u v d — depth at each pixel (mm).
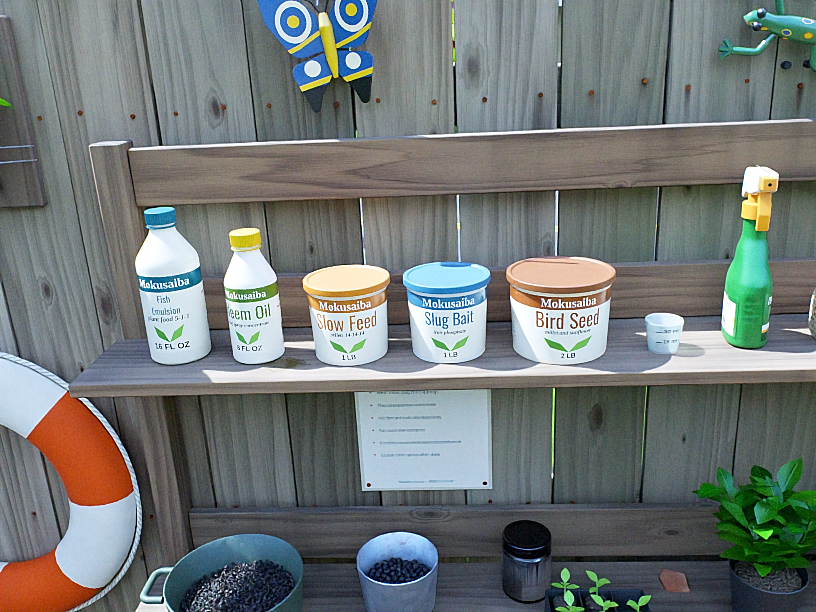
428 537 1220
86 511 1196
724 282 1066
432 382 943
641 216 1084
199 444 1246
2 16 1022
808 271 1055
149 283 974
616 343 1010
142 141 1086
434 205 1094
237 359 1007
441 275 984
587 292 920
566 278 947
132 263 1077
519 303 958
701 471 1211
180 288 981
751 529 1006
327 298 952
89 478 1175
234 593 1073
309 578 1202
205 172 1043
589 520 1194
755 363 931
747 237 953
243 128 1071
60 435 1152
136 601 1358
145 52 1048
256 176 1041
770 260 1055
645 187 1022
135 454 1259
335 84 1046
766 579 1030
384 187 1037
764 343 970
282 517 1222
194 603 1067
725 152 998
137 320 1105
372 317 970
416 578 1124
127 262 1077
